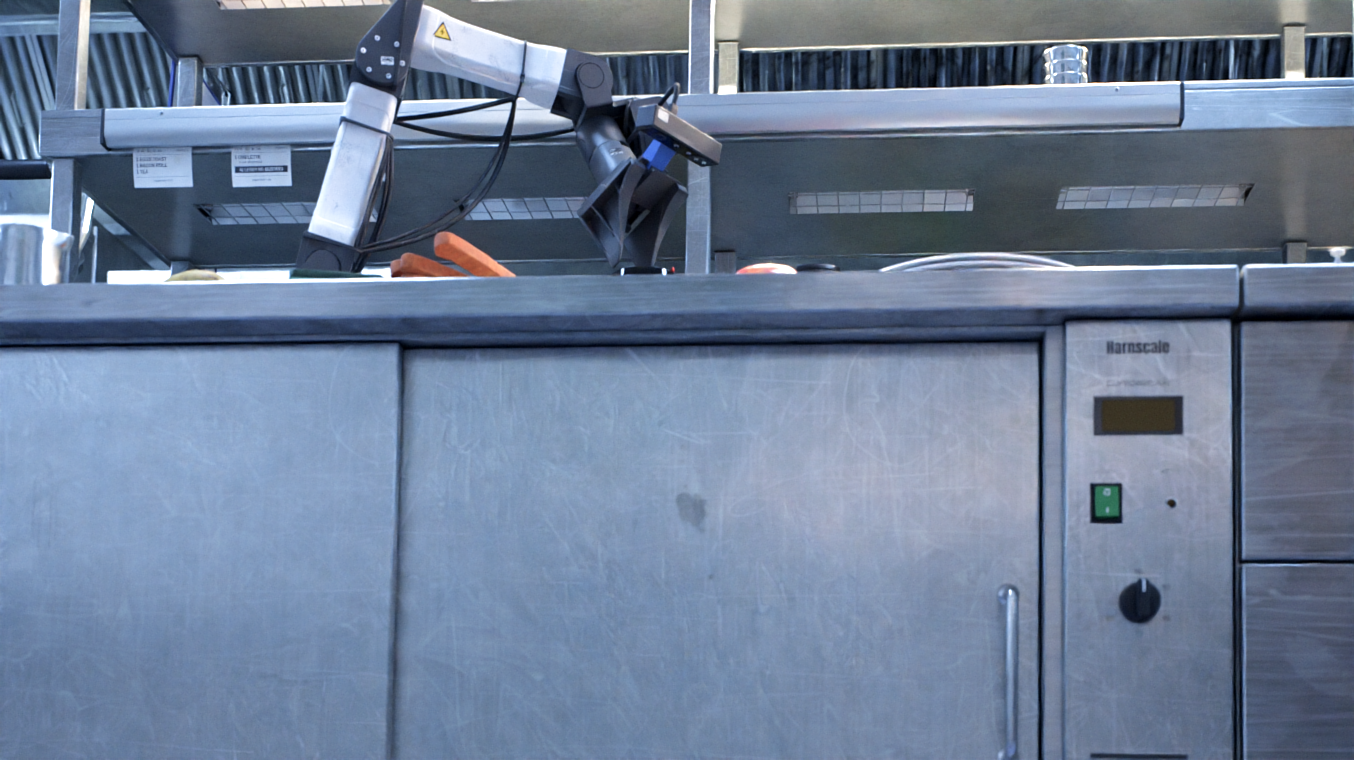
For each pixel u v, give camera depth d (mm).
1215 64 4649
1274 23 2559
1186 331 1630
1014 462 1682
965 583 1677
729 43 2638
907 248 2595
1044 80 2283
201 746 1711
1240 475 1620
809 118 2182
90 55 4902
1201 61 4646
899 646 1678
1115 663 1613
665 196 2110
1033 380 1686
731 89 2633
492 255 2653
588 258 2660
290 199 2442
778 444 1704
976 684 1669
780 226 2515
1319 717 1590
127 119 2266
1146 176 2314
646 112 2015
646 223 2123
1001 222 2486
